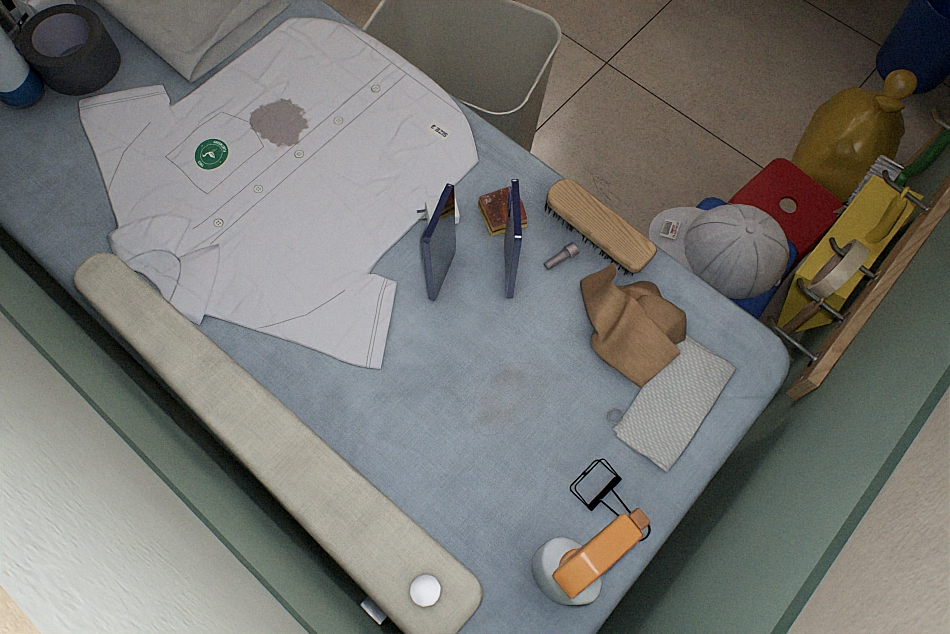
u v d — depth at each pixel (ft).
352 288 3.030
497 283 3.062
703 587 2.352
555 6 7.244
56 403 1.412
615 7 7.248
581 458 2.788
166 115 3.354
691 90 6.871
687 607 2.347
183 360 2.399
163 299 2.495
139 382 3.100
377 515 2.219
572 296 3.043
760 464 2.944
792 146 6.645
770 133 6.696
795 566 1.759
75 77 3.300
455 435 2.816
